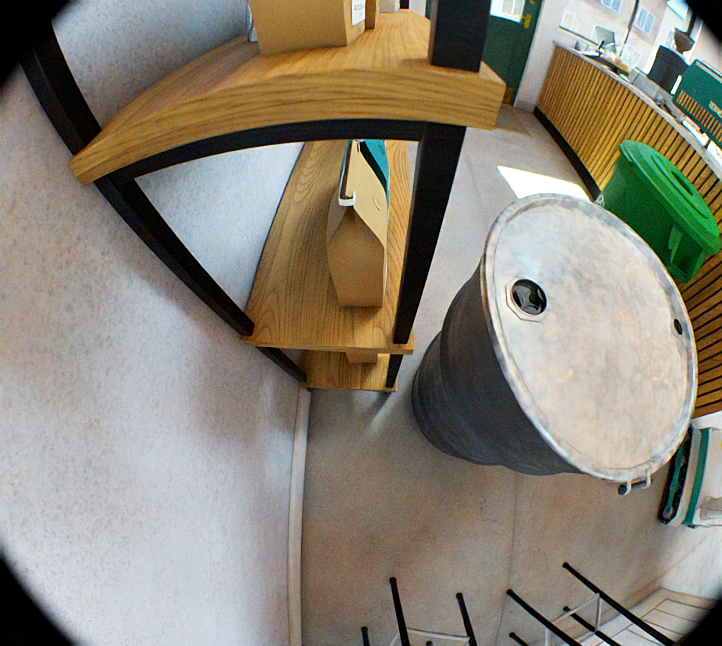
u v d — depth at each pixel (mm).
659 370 269
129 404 207
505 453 385
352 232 332
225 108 104
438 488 829
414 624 590
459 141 134
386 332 468
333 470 859
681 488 581
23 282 83
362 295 445
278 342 461
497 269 334
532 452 298
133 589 119
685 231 466
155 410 248
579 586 576
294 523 696
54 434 104
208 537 300
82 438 136
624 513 693
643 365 274
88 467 134
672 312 310
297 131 135
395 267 522
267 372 612
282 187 621
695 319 712
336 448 891
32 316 94
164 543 204
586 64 1047
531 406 244
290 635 489
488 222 1318
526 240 357
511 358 265
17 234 70
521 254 346
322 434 911
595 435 243
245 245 475
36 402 92
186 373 316
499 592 629
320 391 975
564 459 224
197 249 329
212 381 382
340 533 763
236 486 424
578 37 1100
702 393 615
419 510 798
